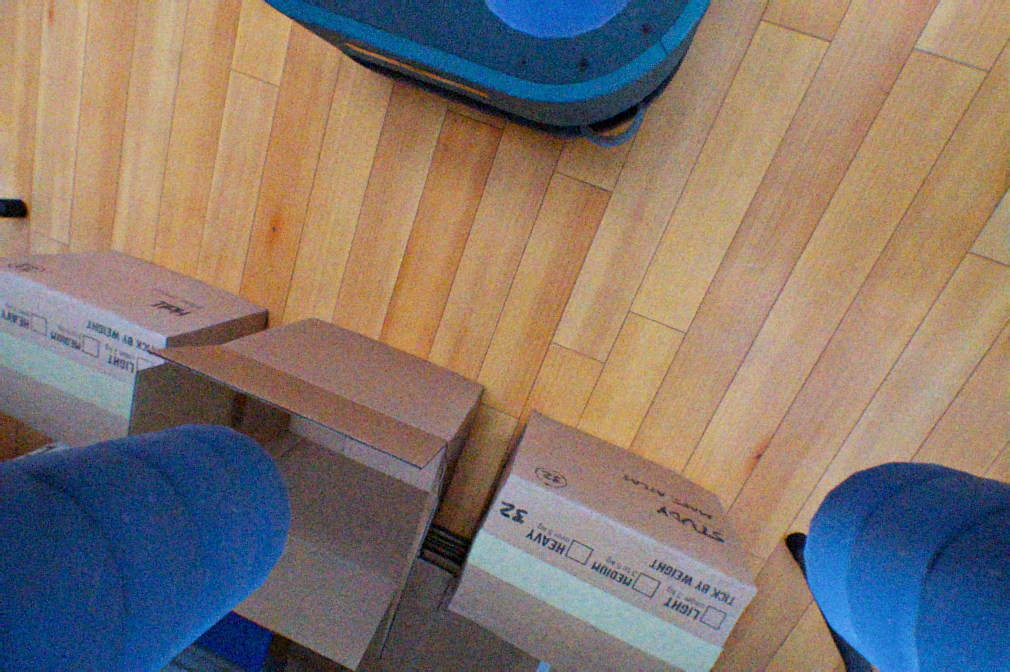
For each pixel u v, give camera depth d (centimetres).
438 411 61.1
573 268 67.7
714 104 59.7
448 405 63.6
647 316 67.2
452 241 70.3
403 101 67.2
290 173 72.9
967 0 52.7
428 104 66.6
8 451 99.0
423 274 72.3
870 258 60.1
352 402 55.9
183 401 56.5
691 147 61.3
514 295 70.3
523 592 57.9
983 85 54.1
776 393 66.1
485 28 39.1
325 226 73.7
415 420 57.2
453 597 60.7
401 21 40.3
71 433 66.9
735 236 62.6
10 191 84.0
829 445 66.2
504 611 59.1
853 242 60.1
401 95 67.0
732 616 53.6
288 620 54.5
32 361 65.1
